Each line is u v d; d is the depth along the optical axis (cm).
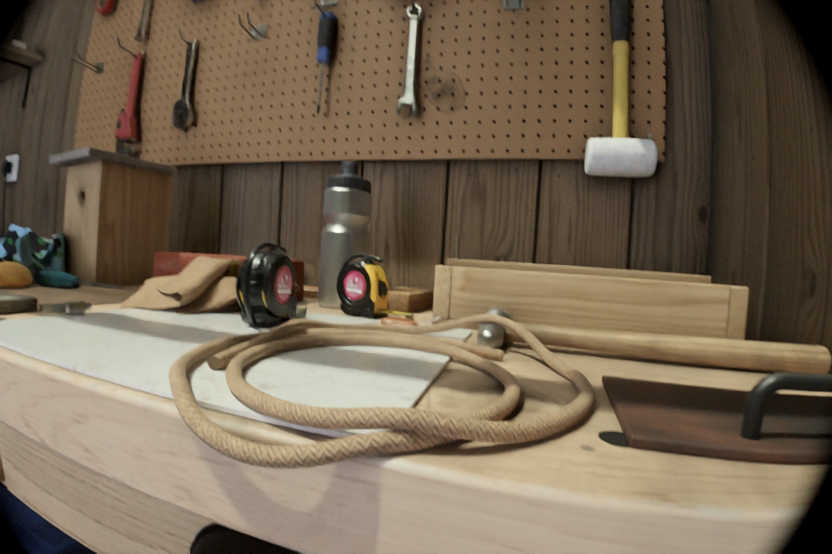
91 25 103.2
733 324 39.3
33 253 61.9
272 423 16.9
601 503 12.4
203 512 17.0
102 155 61.4
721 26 56.8
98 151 60.8
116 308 43.0
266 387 20.5
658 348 32.7
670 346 32.4
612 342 34.0
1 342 22.9
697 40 61.7
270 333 29.5
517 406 21.0
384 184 78.0
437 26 72.0
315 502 15.3
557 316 43.9
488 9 69.3
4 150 116.8
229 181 88.2
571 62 65.6
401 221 77.1
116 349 24.9
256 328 36.5
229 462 16.4
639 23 62.2
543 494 12.9
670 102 63.5
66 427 19.7
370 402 19.4
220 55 85.9
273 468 15.8
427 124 72.9
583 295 43.2
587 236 67.9
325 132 78.7
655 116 62.0
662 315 41.2
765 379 15.3
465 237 73.7
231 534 22.8
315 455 14.1
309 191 82.5
